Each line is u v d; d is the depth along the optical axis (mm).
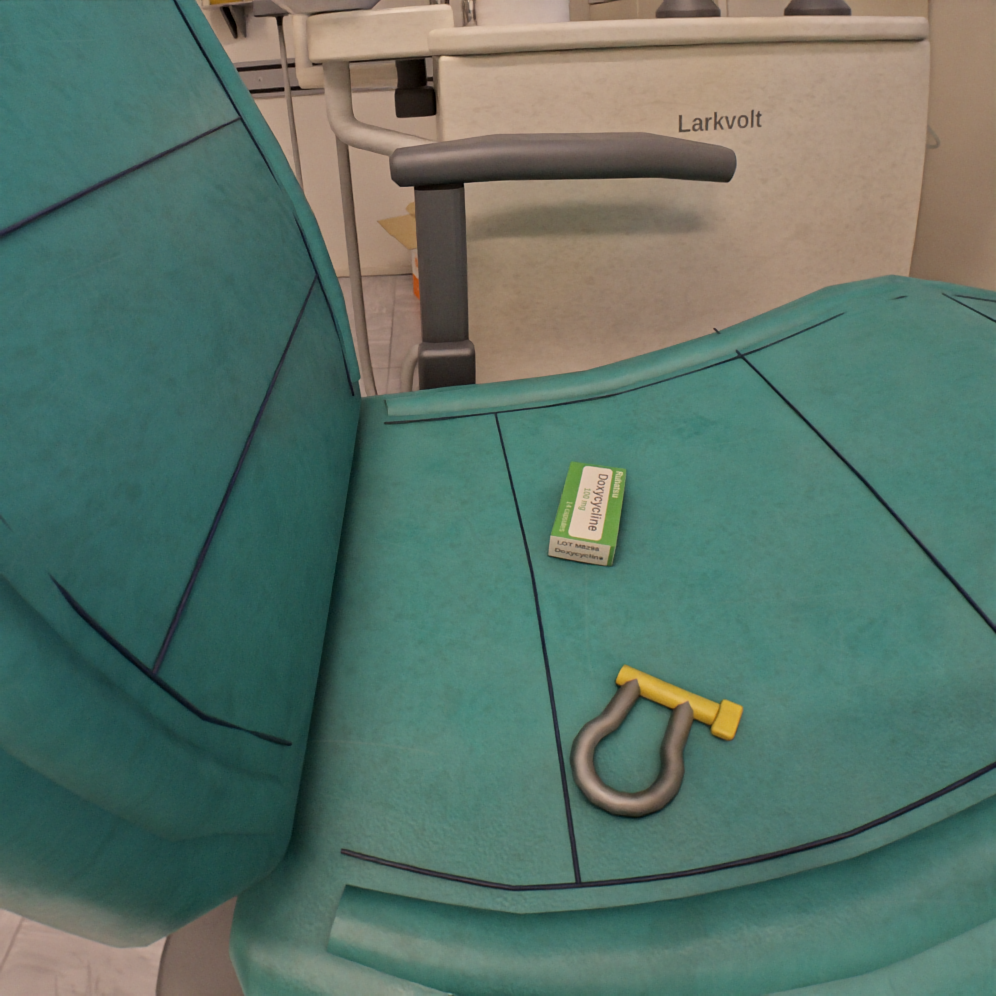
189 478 203
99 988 222
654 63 616
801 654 202
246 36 1859
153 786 104
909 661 169
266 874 131
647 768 175
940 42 875
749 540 287
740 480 337
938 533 222
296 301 401
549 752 194
